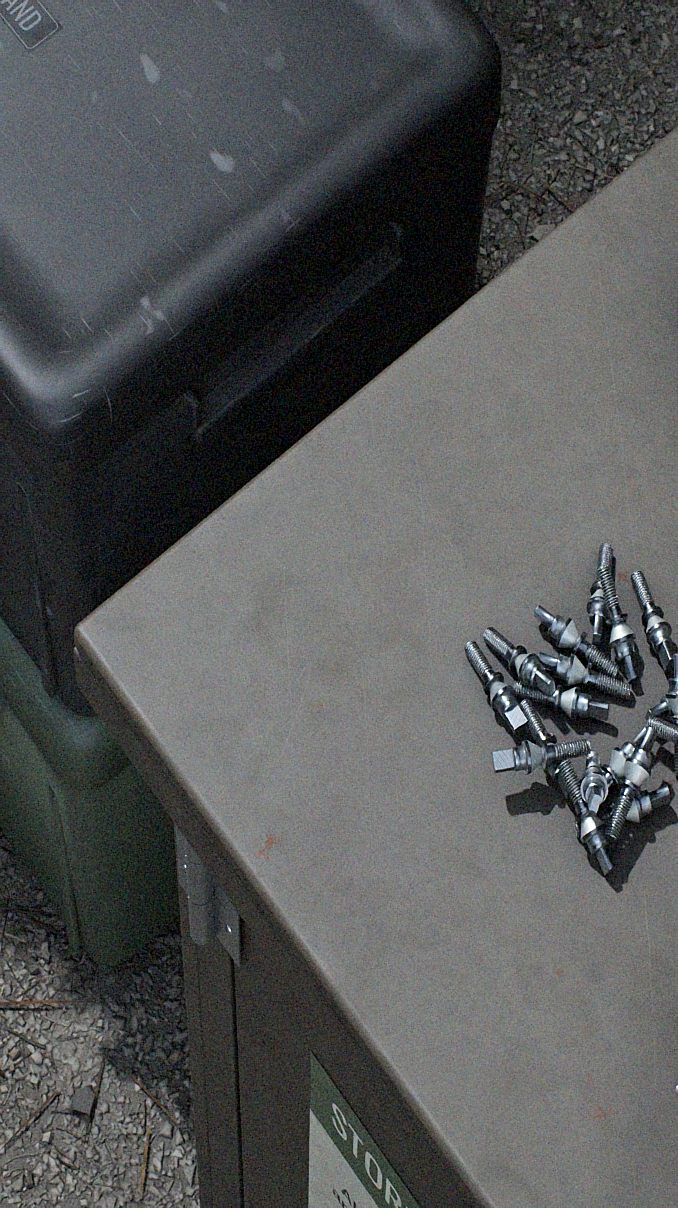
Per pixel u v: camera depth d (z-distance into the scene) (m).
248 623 1.235
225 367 1.787
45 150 1.780
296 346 1.807
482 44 1.811
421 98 1.793
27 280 1.741
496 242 2.488
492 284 1.307
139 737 1.229
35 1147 2.159
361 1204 1.417
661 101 2.554
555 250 1.314
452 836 1.195
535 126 2.543
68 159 1.777
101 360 1.713
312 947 1.175
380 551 1.250
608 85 2.561
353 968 1.171
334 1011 1.179
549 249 1.315
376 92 1.800
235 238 1.749
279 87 1.801
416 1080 1.152
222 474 1.869
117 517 1.805
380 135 1.781
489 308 1.301
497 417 1.278
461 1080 1.152
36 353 1.715
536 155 2.530
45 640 1.900
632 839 1.195
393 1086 1.156
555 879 1.188
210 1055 1.523
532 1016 1.163
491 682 1.216
